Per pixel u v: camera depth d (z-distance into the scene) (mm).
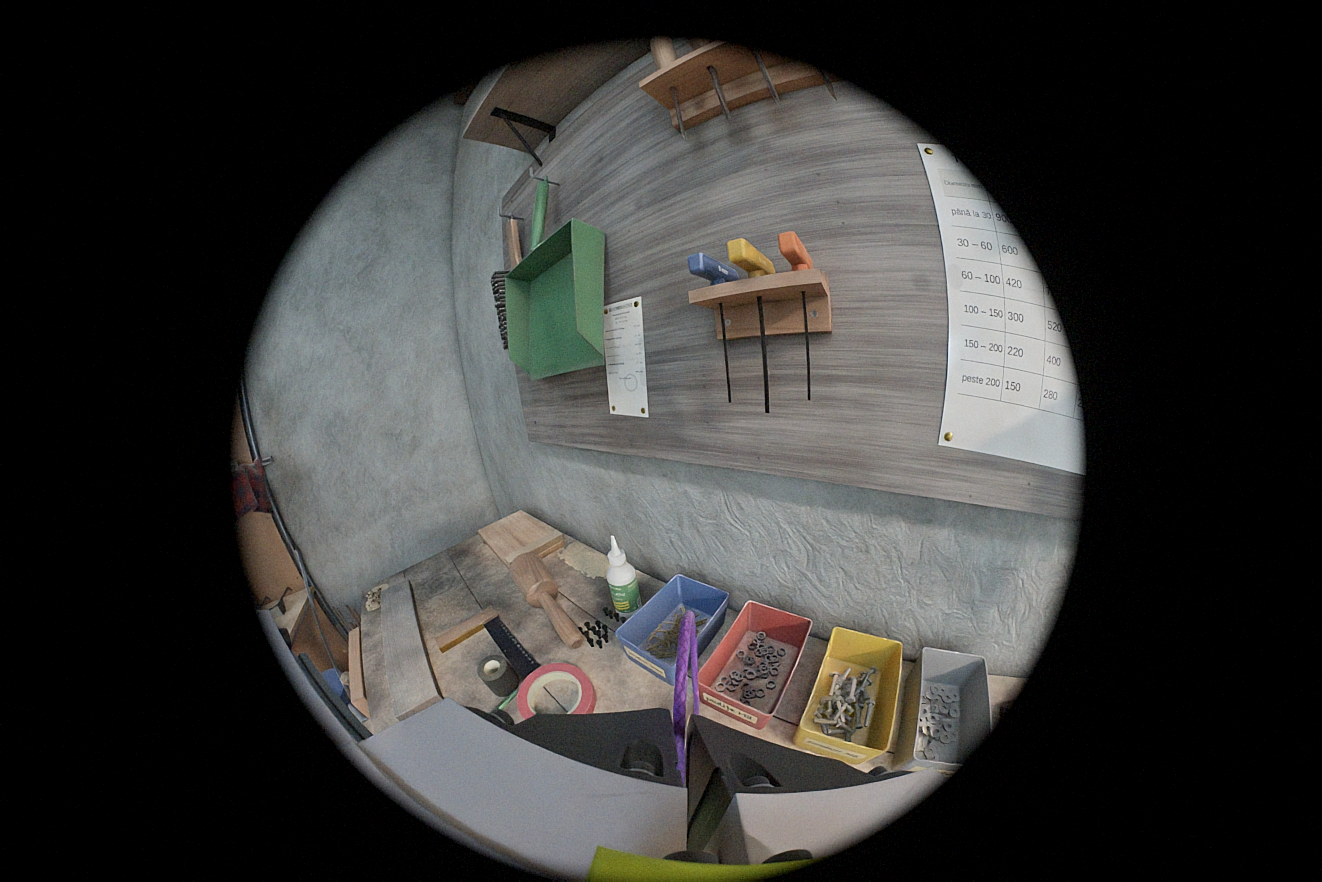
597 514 634
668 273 308
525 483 859
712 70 117
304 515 597
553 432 587
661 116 211
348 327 631
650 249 309
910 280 160
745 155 192
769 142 171
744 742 52
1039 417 110
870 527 281
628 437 446
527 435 742
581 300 330
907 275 160
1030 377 109
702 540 458
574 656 393
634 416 423
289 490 543
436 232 752
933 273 144
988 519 181
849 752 165
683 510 464
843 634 304
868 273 183
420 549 981
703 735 55
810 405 264
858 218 164
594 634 435
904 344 186
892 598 277
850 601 319
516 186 422
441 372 947
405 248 690
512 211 456
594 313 350
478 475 1135
